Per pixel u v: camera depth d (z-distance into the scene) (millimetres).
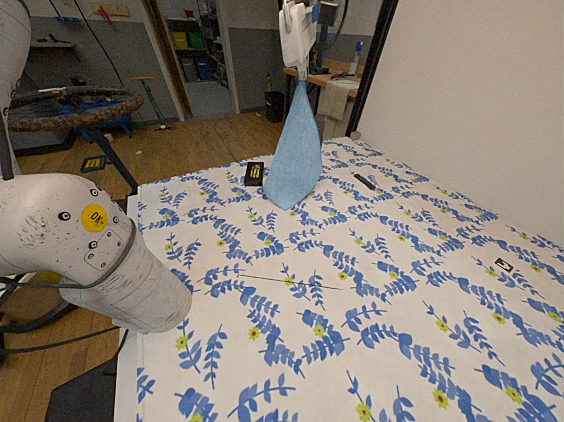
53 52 1973
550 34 432
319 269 446
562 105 449
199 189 644
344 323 365
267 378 304
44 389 782
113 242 196
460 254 492
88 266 172
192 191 635
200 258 454
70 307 954
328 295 402
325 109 1602
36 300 833
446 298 408
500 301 408
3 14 137
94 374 816
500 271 461
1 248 130
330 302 392
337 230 535
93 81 2240
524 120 504
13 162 178
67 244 153
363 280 430
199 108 3462
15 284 166
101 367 833
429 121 693
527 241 534
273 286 412
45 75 2042
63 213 148
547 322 382
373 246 500
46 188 144
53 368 829
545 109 471
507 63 497
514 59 486
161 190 633
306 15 337
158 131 2662
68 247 154
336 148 912
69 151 2168
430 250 498
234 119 3125
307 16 355
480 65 539
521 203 561
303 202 617
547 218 527
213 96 4082
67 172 1874
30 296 810
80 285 177
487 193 620
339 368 316
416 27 635
